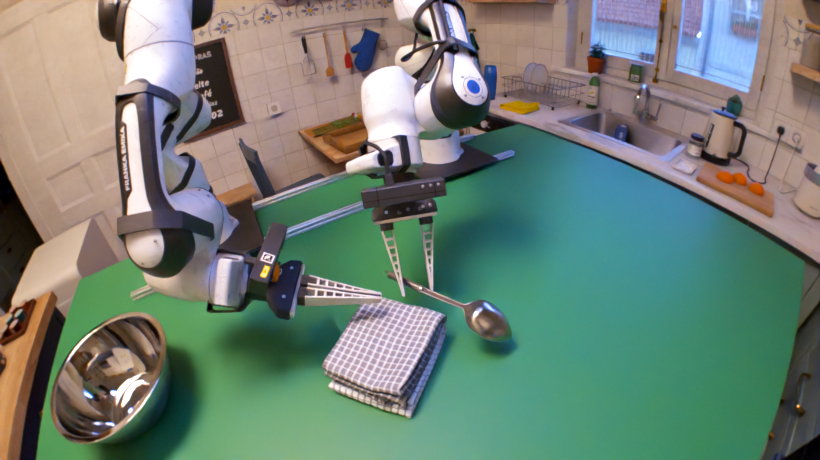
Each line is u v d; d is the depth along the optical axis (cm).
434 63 48.8
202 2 41.6
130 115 30.7
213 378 51.1
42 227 126.8
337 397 48.6
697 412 36.8
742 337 44.9
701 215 79.3
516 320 58.6
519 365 50.8
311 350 56.4
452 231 82.7
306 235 86.1
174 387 48.9
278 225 48.6
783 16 65.2
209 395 48.2
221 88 174.4
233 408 46.4
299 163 230.3
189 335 59.3
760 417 31.5
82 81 112.2
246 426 43.9
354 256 77.6
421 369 46.7
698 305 53.9
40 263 88.7
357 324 52.6
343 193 103.3
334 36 199.2
